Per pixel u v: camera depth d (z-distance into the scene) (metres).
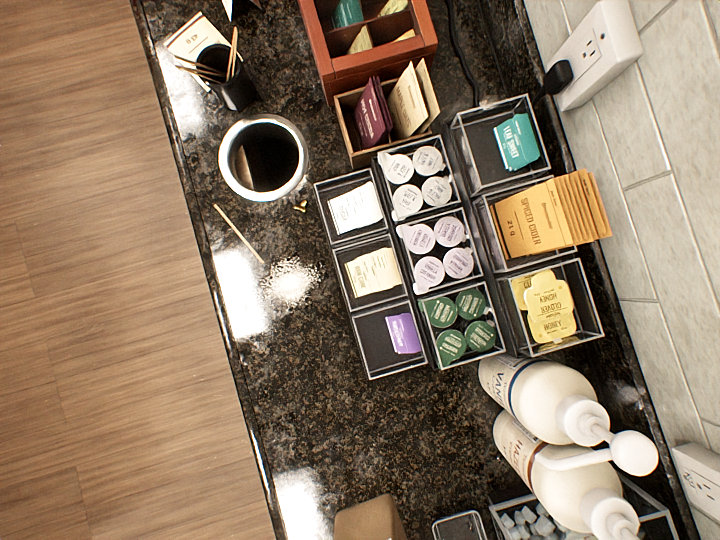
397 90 0.597
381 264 0.615
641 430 0.568
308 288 0.653
